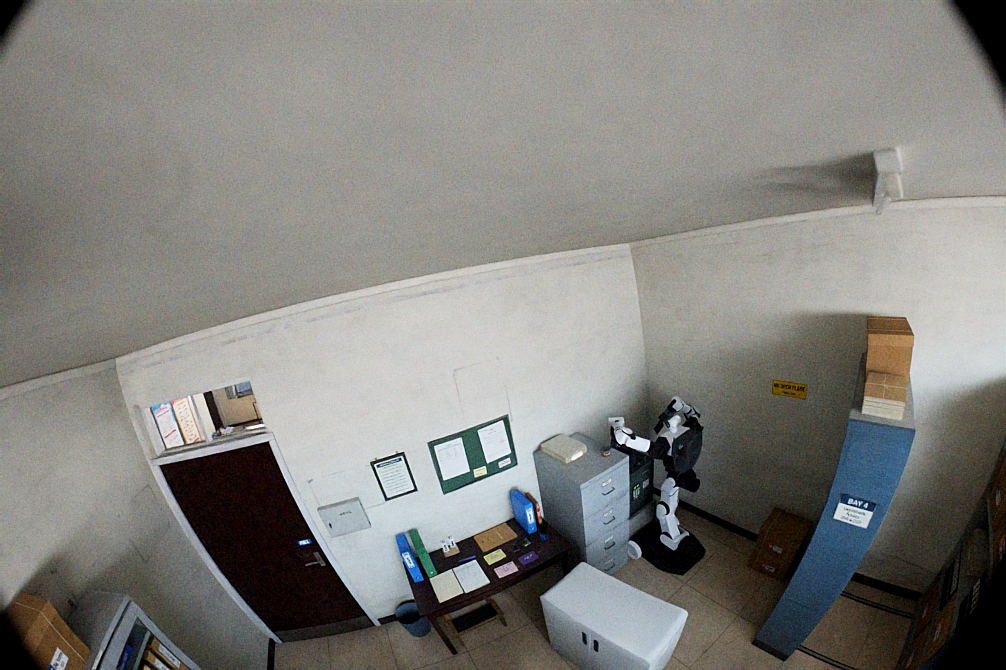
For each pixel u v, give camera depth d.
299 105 0.146
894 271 0.817
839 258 1.172
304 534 1.783
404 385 2.080
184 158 0.135
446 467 2.203
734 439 2.151
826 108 0.162
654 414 3.023
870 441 0.616
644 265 2.769
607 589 1.407
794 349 1.593
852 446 0.699
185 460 1.432
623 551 2.215
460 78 0.167
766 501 1.823
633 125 0.270
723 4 0.084
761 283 1.764
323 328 1.856
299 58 0.106
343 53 0.115
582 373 2.678
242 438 1.684
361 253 0.734
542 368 2.508
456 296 2.204
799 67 0.116
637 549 2.278
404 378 2.079
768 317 1.760
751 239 1.755
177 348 1.433
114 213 0.132
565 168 0.401
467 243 1.004
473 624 1.805
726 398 2.203
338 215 0.396
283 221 0.344
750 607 1.282
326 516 1.807
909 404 0.532
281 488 1.733
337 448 1.901
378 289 1.947
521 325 2.416
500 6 0.105
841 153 0.278
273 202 0.276
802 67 0.115
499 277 2.311
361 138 0.215
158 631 0.421
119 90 0.051
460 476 2.251
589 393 2.723
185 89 0.083
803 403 1.547
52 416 0.510
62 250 0.109
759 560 1.570
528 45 0.141
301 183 0.259
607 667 1.109
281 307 1.723
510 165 0.359
